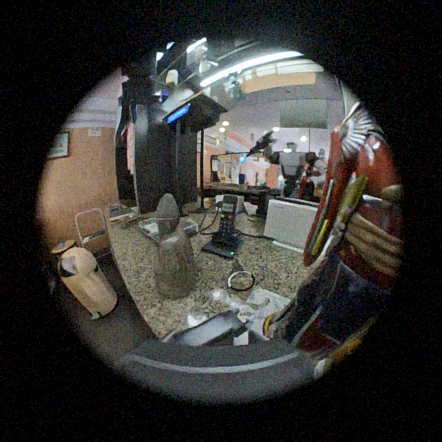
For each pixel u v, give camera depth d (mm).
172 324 145
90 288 497
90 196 1083
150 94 164
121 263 265
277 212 380
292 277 248
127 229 483
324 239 75
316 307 59
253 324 151
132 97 151
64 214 794
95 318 454
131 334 519
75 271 415
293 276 250
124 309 699
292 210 343
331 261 55
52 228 652
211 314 172
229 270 284
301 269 271
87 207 1074
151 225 494
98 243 1281
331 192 72
